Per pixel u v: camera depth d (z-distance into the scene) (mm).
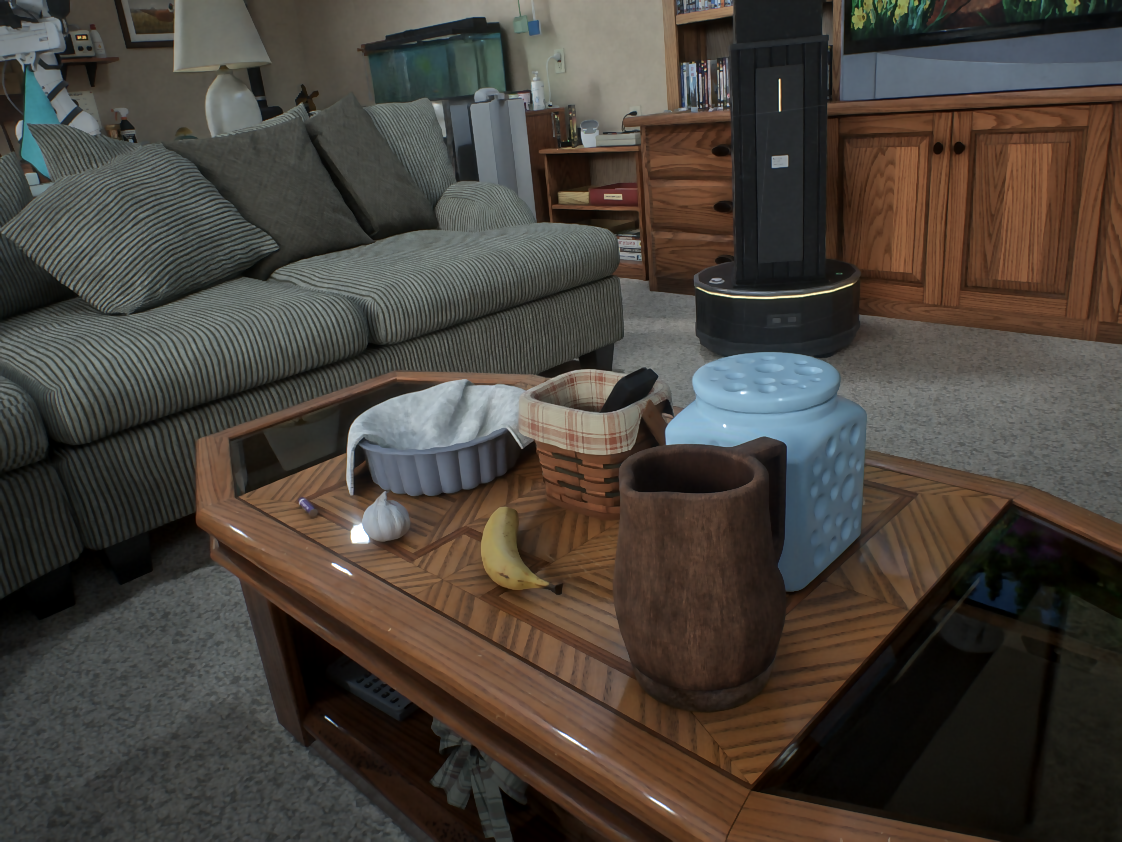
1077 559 812
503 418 1074
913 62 2608
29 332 1801
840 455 756
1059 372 2306
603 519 914
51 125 2127
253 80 5460
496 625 749
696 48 3580
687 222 3398
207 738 1248
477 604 784
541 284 2282
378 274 2083
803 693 630
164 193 2028
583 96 4201
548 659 697
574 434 873
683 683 606
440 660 712
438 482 997
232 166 2255
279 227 2278
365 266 2166
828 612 720
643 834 596
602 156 4197
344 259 2274
